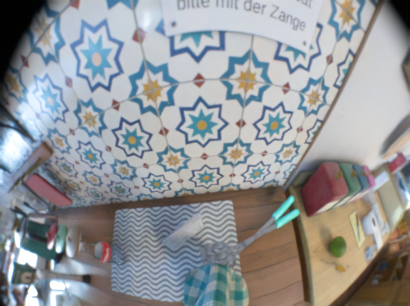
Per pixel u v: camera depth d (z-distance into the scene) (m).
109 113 0.146
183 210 0.395
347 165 0.299
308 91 0.156
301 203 0.409
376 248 0.284
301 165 0.363
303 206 0.404
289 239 0.358
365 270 0.896
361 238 0.325
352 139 0.248
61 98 0.076
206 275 0.297
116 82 0.113
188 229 0.308
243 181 0.388
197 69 0.136
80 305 0.202
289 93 0.166
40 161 0.112
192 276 0.299
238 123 0.222
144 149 0.235
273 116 0.209
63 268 0.243
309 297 0.299
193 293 0.288
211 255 0.339
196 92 0.165
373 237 0.317
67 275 0.169
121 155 0.229
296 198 0.420
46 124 0.082
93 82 0.094
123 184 0.315
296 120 0.213
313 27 0.067
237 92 0.171
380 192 0.420
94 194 0.324
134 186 0.333
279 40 0.096
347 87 0.128
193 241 0.357
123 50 0.084
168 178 0.329
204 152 0.274
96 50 0.064
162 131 0.211
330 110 0.173
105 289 0.262
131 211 0.386
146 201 0.405
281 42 0.098
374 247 0.273
